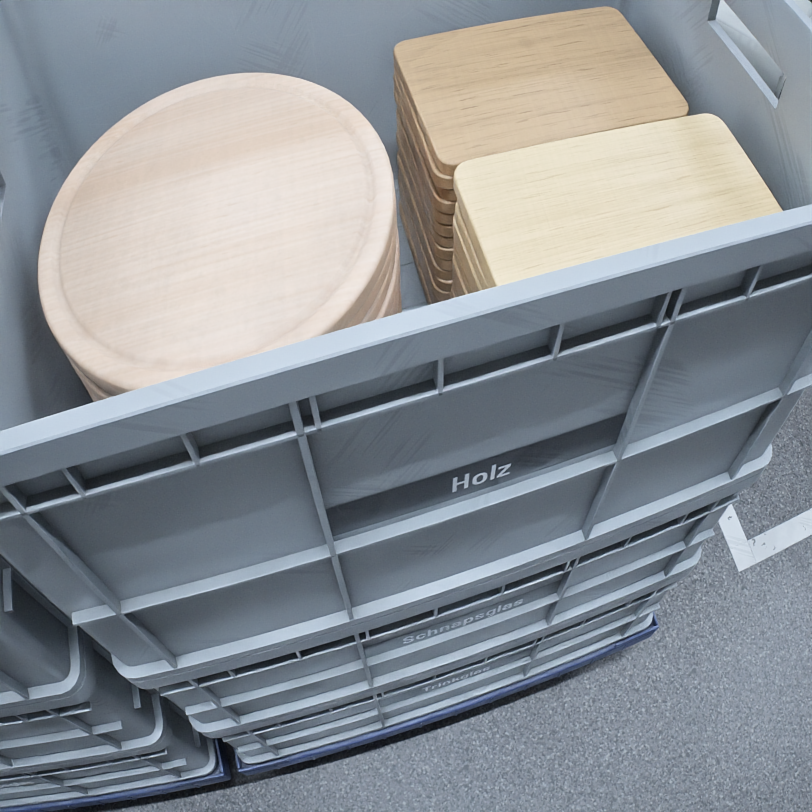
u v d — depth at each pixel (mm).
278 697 679
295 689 673
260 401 306
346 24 622
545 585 658
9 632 426
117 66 573
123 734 654
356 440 369
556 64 600
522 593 653
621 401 431
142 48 570
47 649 477
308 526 423
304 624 538
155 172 493
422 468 412
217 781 879
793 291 403
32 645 456
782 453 1279
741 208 482
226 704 630
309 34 618
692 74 598
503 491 465
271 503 390
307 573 472
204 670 538
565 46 614
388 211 469
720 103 568
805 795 962
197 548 403
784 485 1246
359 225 463
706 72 576
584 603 756
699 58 581
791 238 344
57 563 370
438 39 617
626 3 677
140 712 649
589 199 484
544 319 327
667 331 372
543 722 1055
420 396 345
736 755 1009
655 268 325
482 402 380
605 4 684
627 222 473
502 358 355
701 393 462
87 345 418
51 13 512
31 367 464
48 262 453
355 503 418
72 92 573
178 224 467
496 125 558
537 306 318
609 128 559
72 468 307
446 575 554
